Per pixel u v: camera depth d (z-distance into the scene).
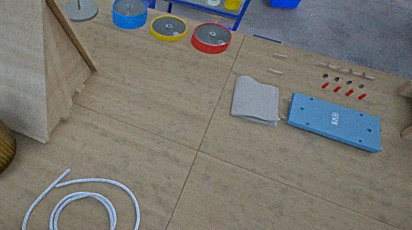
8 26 0.411
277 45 0.740
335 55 1.949
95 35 0.758
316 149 0.561
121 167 0.536
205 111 0.613
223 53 0.720
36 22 0.385
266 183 0.519
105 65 0.693
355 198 0.504
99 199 0.491
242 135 0.579
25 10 0.380
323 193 0.509
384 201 0.501
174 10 2.237
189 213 0.487
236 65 0.696
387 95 0.643
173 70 0.684
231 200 0.500
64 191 0.508
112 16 0.783
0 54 0.455
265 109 0.611
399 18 2.197
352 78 0.673
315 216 0.485
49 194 0.504
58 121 0.591
